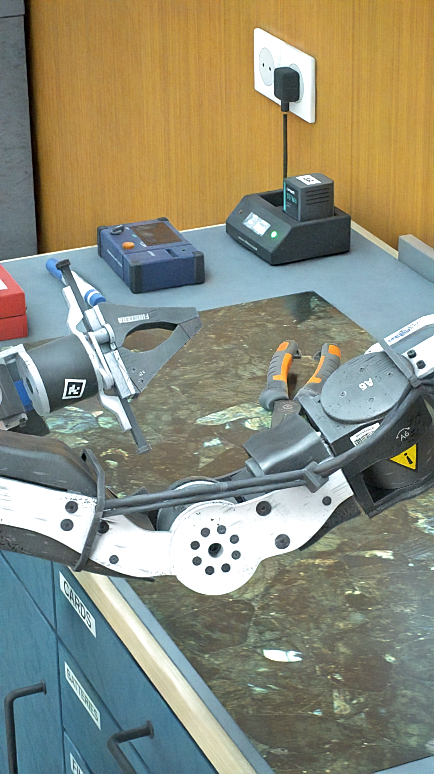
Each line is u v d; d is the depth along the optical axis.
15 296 2.034
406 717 1.415
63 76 3.369
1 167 3.548
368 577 1.596
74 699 1.751
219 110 2.751
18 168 3.562
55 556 1.211
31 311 2.122
